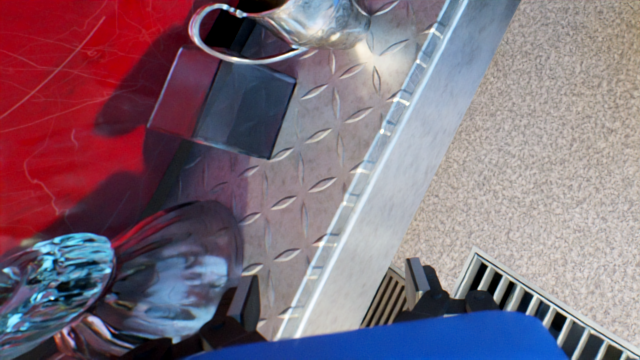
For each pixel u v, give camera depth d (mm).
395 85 367
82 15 370
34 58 363
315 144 386
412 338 76
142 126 425
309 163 382
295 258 357
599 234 769
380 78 377
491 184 885
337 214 353
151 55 411
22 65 361
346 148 369
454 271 862
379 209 382
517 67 943
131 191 436
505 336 79
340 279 372
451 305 201
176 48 427
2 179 380
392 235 409
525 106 906
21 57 360
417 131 388
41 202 397
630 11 872
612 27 878
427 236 910
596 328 725
